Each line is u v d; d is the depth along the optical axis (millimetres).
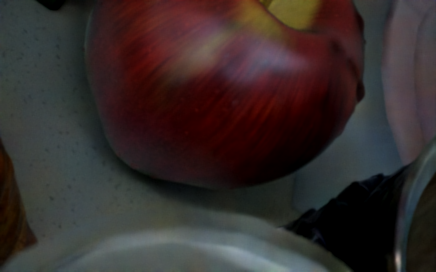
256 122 176
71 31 226
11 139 197
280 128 179
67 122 211
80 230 71
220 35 170
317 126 185
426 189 195
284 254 87
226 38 170
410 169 149
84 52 205
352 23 194
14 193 164
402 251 140
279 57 173
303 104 179
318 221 190
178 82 171
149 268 78
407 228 149
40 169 199
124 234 74
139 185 216
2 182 155
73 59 222
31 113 205
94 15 192
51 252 69
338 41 185
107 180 210
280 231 87
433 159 153
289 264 89
